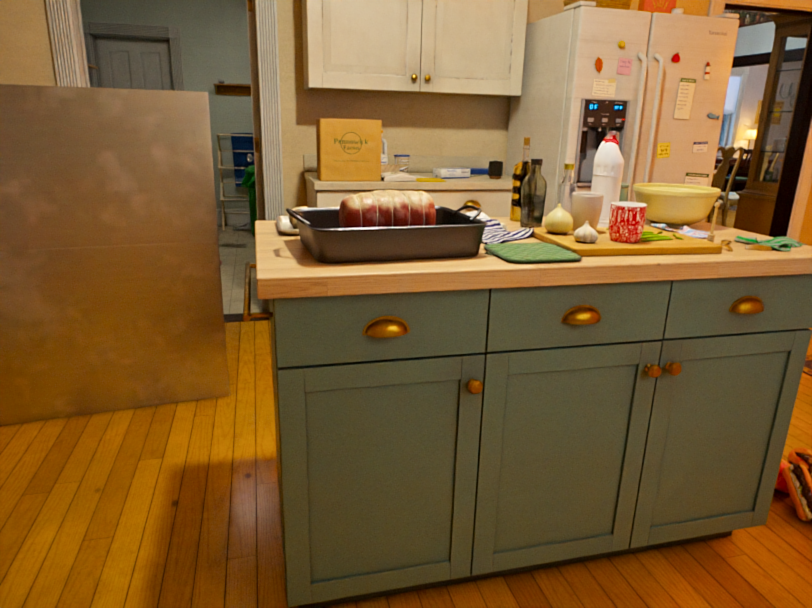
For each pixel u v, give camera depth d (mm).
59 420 2411
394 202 1338
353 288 1174
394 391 1307
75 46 3010
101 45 6151
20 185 2150
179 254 2417
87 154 2199
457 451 1385
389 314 1242
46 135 2136
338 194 2954
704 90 3067
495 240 1514
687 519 1655
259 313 1260
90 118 2170
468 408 1358
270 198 3465
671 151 3123
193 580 1595
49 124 2130
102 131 2196
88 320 2363
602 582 1625
